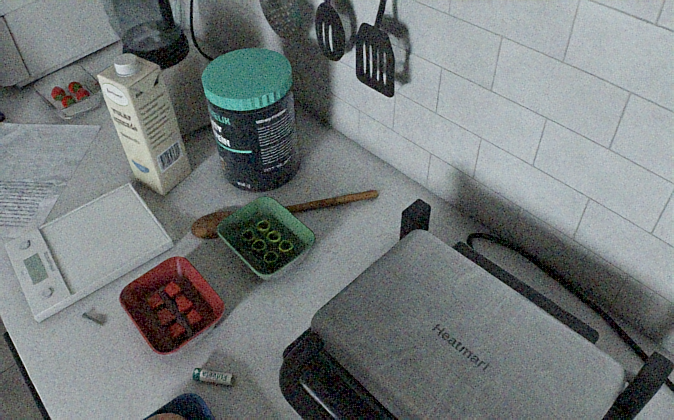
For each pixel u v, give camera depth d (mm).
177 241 843
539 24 580
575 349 539
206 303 743
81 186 952
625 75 531
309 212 861
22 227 894
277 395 657
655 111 523
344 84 912
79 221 870
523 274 746
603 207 628
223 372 670
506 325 565
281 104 804
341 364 581
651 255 605
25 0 1095
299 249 799
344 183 900
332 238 820
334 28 784
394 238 809
